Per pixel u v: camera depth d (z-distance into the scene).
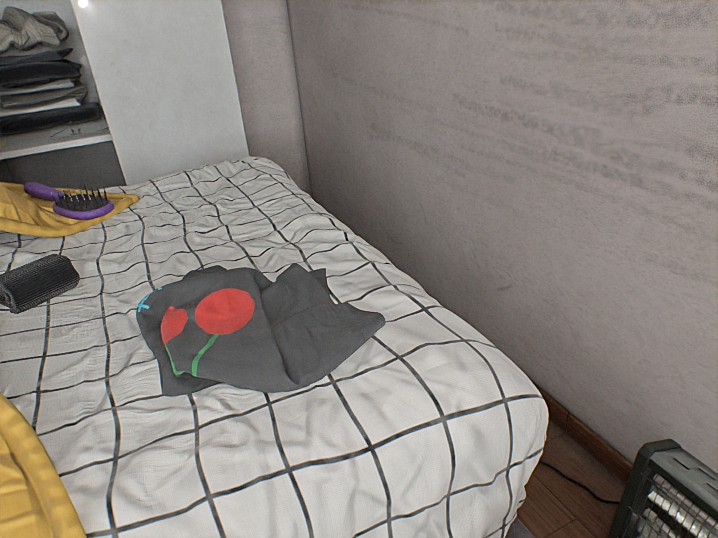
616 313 0.963
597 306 1.001
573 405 1.144
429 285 1.607
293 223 0.812
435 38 1.239
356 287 0.630
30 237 0.866
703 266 0.786
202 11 1.403
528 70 0.999
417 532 0.456
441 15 1.194
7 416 0.441
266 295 0.593
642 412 0.971
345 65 1.726
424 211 1.510
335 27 1.717
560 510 1.008
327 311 0.562
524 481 0.509
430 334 0.530
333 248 0.725
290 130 2.271
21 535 0.363
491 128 1.142
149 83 1.418
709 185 0.745
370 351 0.516
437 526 0.466
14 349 0.580
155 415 0.474
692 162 0.758
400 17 1.351
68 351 0.575
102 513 0.386
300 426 0.447
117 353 0.566
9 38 1.456
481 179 1.224
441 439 0.450
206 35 1.431
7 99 1.571
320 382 0.487
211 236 0.823
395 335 0.532
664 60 0.755
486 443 0.467
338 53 1.750
